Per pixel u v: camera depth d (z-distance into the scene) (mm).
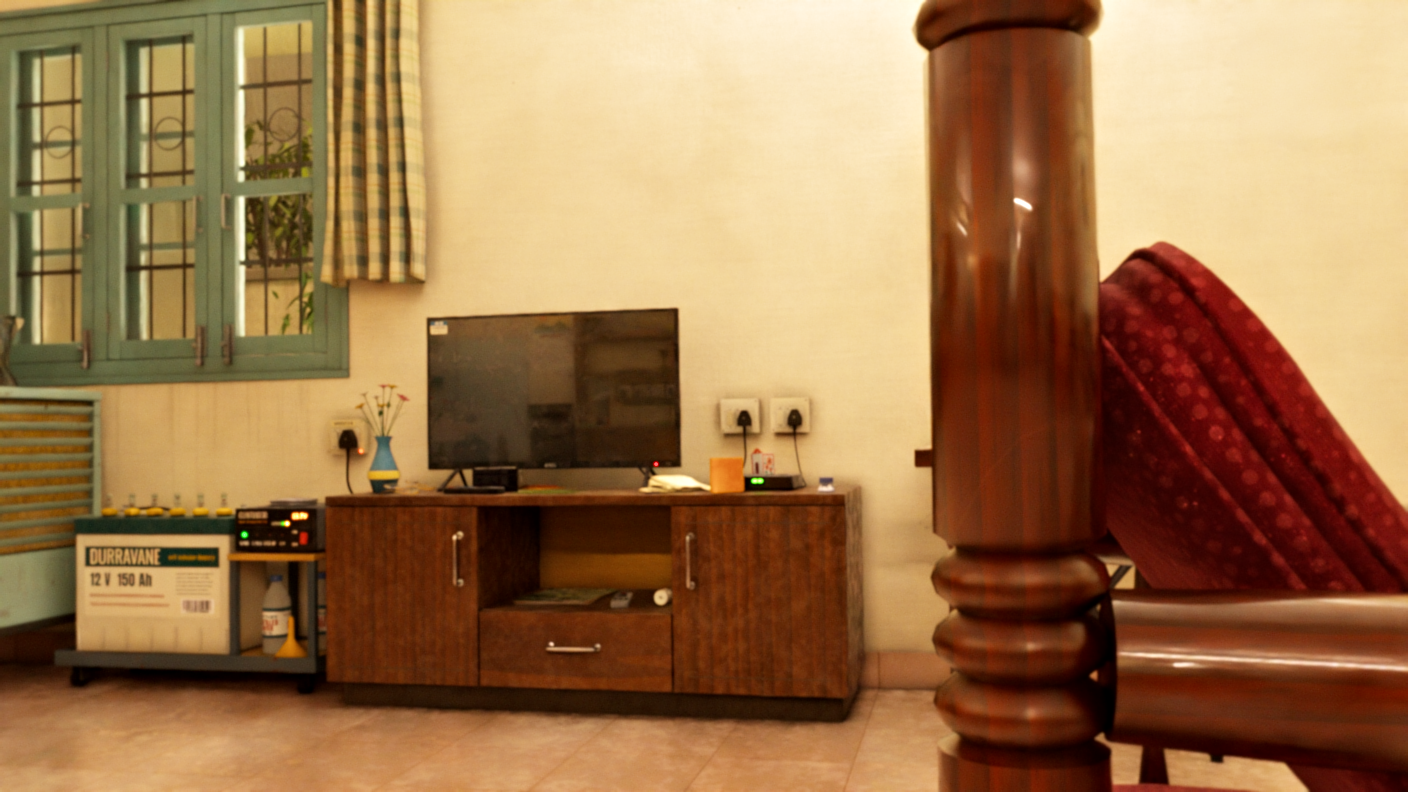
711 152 3401
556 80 3507
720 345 3381
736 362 3370
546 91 3513
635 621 2931
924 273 3264
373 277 3459
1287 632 331
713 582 2891
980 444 347
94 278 3830
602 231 3465
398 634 3064
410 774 2487
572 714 3003
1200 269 408
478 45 3563
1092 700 346
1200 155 3119
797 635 2844
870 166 3303
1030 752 346
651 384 3240
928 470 3248
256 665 3289
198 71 3771
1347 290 3035
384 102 3545
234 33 3748
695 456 3388
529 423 3312
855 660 3004
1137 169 3152
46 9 3883
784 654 2850
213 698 3257
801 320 3333
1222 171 3107
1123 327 410
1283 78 3081
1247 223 3090
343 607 3099
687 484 3069
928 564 3241
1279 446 392
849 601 2889
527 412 3315
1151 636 338
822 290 3323
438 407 3372
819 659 2832
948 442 357
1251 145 3093
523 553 3333
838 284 3314
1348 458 388
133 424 3781
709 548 2896
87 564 3480
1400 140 3018
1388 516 385
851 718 2915
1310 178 3061
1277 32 3087
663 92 3436
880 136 3299
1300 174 3066
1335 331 3039
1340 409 3032
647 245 3434
